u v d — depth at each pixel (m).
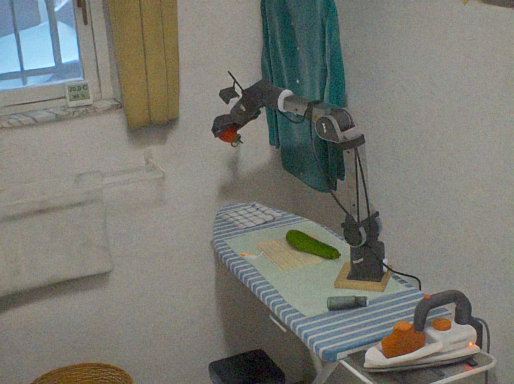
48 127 2.612
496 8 1.834
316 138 2.402
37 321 2.781
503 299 2.012
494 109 1.907
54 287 2.770
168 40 2.560
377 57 2.324
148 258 2.875
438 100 2.099
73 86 2.629
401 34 2.193
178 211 2.869
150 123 2.617
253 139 2.903
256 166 2.938
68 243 2.652
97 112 2.635
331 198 2.753
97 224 2.654
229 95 2.394
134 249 2.845
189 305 2.991
